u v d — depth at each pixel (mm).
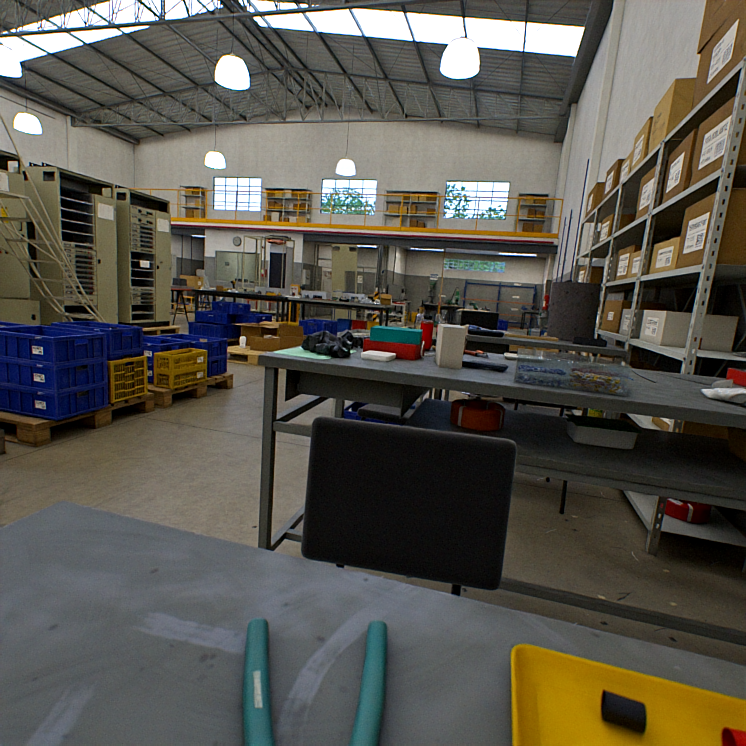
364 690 253
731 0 2014
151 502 2230
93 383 3075
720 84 1984
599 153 8248
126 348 3417
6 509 2062
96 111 18434
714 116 2058
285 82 15702
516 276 17825
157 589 343
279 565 384
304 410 1808
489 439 823
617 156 6854
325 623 322
